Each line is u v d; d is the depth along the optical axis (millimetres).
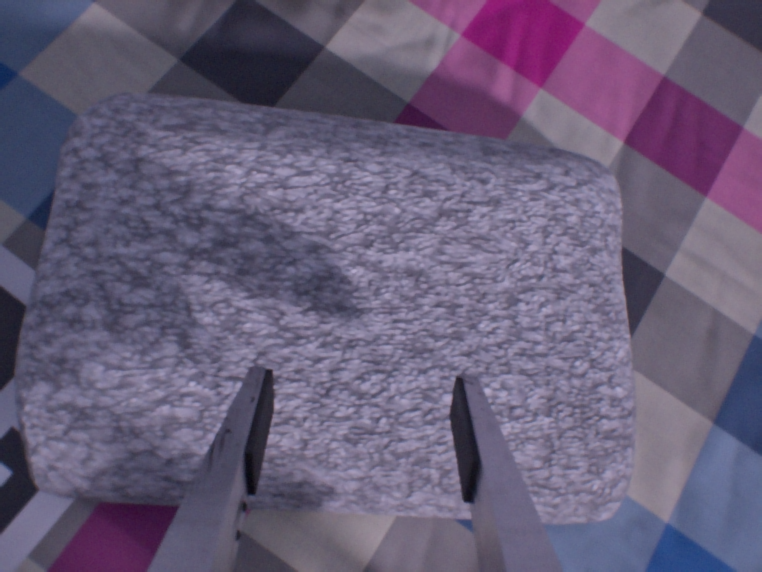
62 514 208
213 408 185
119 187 195
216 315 191
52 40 254
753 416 250
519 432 195
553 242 208
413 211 203
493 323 203
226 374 187
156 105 214
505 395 196
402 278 202
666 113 284
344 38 272
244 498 139
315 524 217
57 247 191
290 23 271
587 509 202
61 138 243
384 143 215
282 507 203
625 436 203
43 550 204
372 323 198
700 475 240
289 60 266
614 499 203
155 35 261
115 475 190
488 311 204
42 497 208
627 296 257
